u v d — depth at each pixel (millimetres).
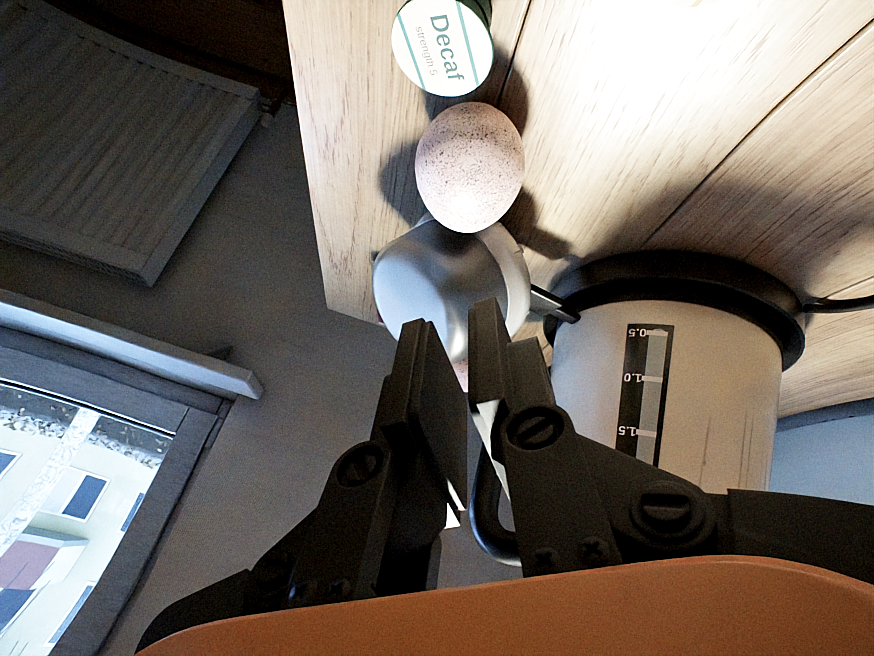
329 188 364
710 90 219
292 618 59
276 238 1232
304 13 244
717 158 247
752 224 278
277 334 1134
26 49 1227
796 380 407
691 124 235
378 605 56
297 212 1270
